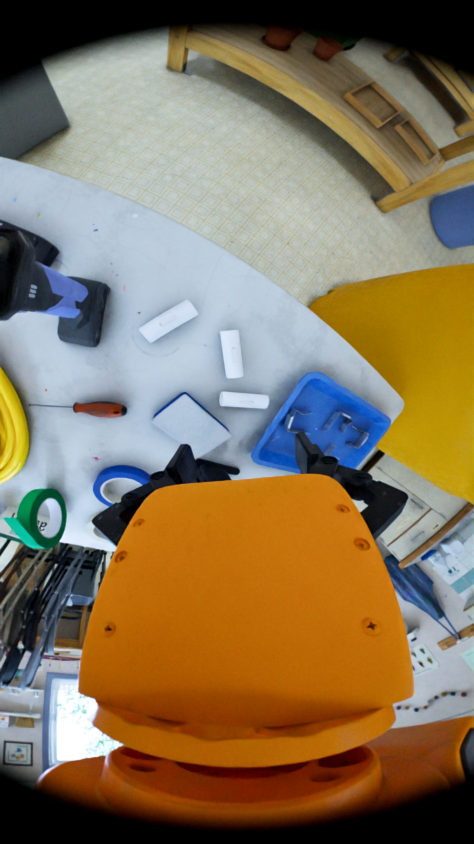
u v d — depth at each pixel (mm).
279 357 329
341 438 460
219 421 349
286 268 848
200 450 344
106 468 341
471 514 1069
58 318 214
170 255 216
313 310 916
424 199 715
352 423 446
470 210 561
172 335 270
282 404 376
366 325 606
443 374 394
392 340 517
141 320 249
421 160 410
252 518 74
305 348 332
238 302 270
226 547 62
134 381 287
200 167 508
